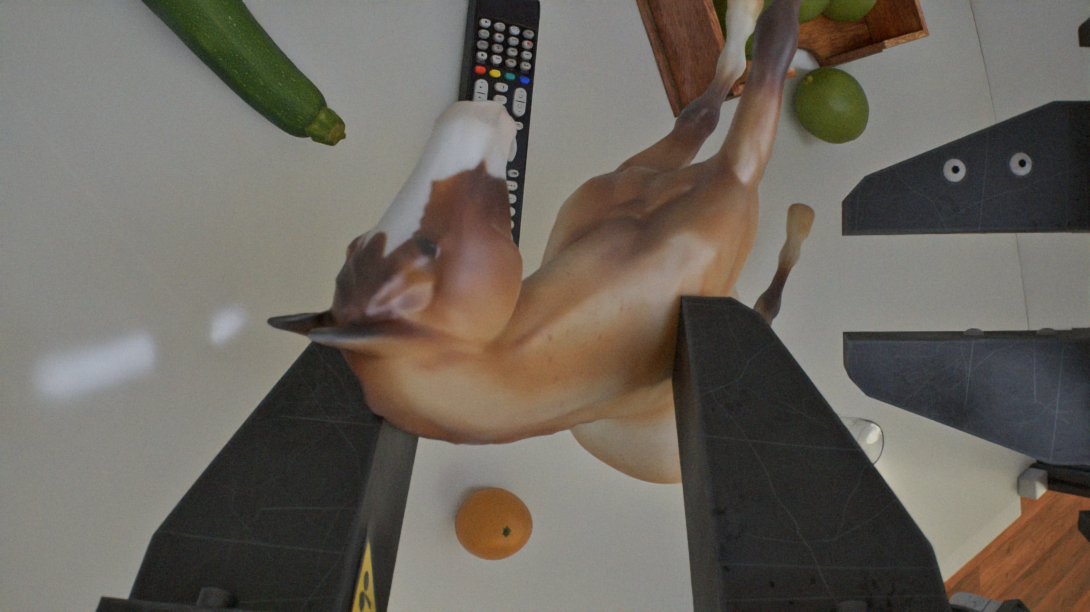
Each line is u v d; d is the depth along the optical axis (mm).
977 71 795
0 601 389
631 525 589
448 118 124
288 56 466
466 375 125
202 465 447
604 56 570
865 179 194
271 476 121
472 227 122
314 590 106
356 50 485
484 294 123
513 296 128
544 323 138
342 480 120
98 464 418
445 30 513
